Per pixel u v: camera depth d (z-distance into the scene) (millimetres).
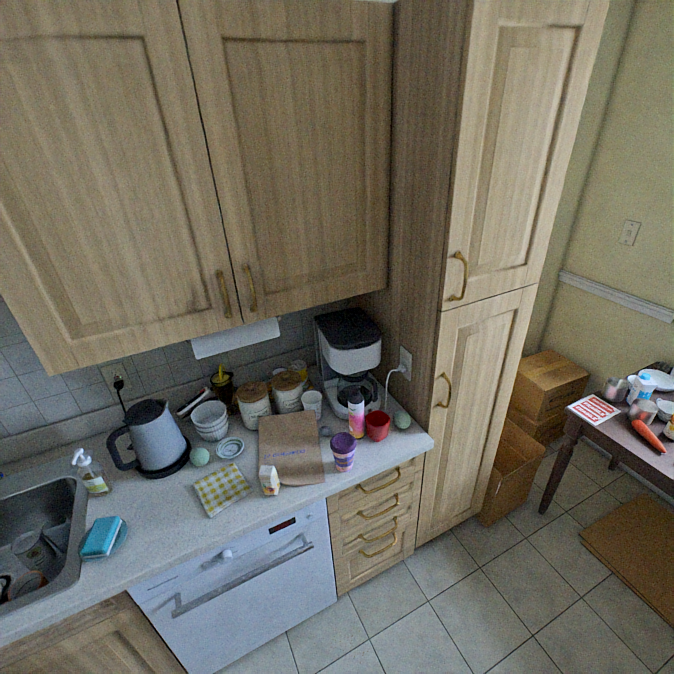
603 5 847
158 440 1165
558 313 2368
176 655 1253
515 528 1964
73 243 831
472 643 1556
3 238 770
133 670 1207
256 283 1075
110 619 1047
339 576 1539
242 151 906
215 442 1336
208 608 1212
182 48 760
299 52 860
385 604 1689
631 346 2022
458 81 796
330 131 972
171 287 973
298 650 1557
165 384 1434
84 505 1133
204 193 904
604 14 859
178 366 1424
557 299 2347
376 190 1109
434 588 1737
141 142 802
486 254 1054
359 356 1259
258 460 1256
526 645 1544
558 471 1819
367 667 1502
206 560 1092
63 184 775
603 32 1602
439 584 1751
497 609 1656
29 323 862
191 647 1271
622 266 1951
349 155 1024
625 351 2057
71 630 998
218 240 971
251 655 1548
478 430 1497
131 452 1309
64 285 860
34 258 816
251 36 803
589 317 2190
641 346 1976
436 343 1143
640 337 1968
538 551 1860
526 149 943
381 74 961
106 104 748
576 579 1746
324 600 1552
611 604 1657
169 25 735
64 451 1324
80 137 753
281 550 1246
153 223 885
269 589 1324
